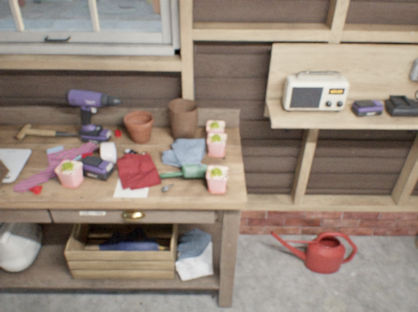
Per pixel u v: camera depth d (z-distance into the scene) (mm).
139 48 1758
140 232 2200
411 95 1822
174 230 1951
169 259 1872
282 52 1688
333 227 2434
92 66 1749
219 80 1899
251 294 2135
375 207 2316
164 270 1933
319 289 2166
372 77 1764
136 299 2104
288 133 2106
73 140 1817
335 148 2168
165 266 1907
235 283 2189
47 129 1888
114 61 1733
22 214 1584
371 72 1749
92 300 2096
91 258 1865
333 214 2355
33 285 1940
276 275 2235
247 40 1677
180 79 1895
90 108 1698
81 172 1565
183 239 2134
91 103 1657
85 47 1755
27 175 1614
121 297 2112
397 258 2340
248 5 1678
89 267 1910
